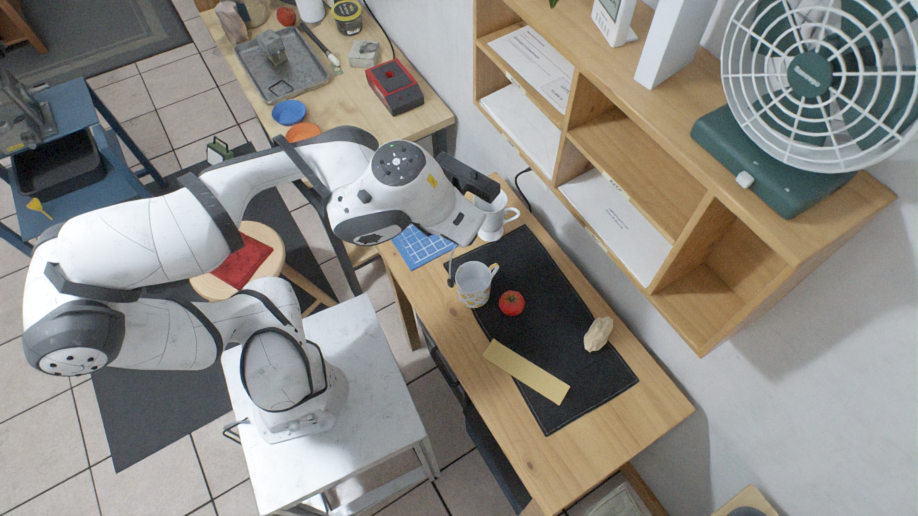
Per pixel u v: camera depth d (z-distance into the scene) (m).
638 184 0.776
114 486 1.728
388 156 0.687
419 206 0.727
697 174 0.598
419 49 1.595
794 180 0.545
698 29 0.630
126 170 1.810
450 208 0.793
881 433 0.747
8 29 2.781
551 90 0.878
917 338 0.633
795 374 0.842
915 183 0.553
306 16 1.767
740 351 0.936
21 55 2.837
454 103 1.554
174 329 0.798
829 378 0.784
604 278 1.251
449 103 1.588
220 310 0.869
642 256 0.877
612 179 0.783
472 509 1.690
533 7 0.747
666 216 0.746
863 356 0.712
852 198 0.570
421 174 0.684
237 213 0.705
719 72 0.675
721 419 1.094
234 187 0.698
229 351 1.305
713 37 0.684
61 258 0.614
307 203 2.328
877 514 0.829
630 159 0.801
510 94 1.063
